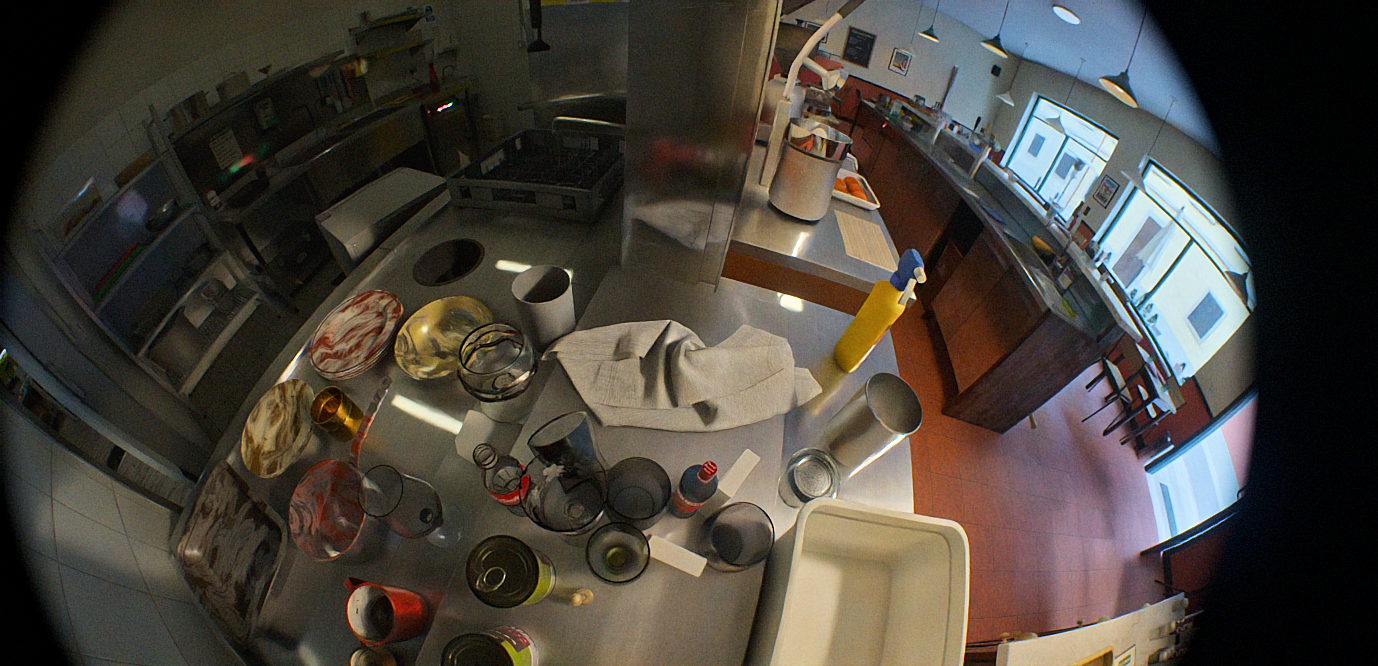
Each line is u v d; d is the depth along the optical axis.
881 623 0.361
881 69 4.477
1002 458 1.362
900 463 0.524
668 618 0.359
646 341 0.583
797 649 0.357
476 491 0.490
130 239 0.772
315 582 0.380
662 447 0.497
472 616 0.348
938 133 2.209
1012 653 0.241
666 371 0.558
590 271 0.787
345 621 0.354
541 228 0.925
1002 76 3.093
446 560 0.424
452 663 0.238
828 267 0.822
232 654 0.230
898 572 0.402
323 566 0.399
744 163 0.489
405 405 0.591
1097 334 0.787
